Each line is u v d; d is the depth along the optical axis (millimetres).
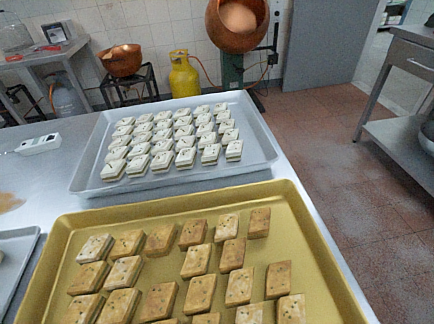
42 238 353
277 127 1956
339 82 2476
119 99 2370
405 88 2338
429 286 953
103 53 1828
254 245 319
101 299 266
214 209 371
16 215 392
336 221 1245
